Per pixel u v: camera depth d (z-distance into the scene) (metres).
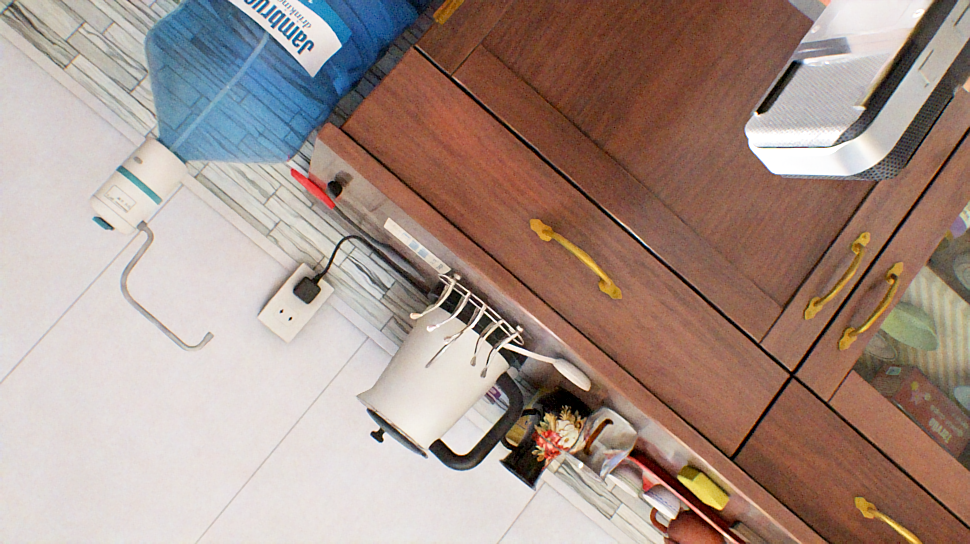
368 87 1.716
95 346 1.591
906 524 1.364
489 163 1.284
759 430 1.330
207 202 1.641
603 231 1.308
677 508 1.546
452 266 1.327
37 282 1.581
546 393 1.538
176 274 1.626
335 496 1.649
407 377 1.431
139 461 1.590
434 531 1.678
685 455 1.331
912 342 1.584
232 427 1.624
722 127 1.364
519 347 1.453
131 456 1.588
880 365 1.806
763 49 1.387
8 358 1.563
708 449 1.298
